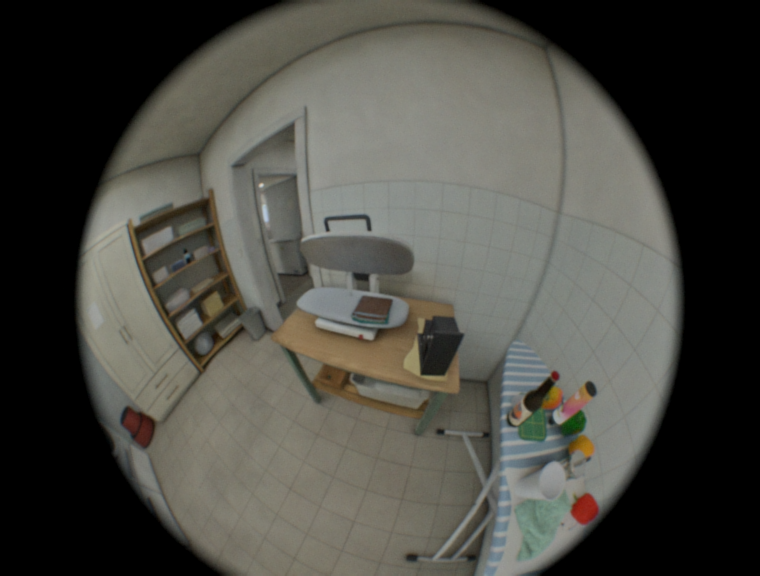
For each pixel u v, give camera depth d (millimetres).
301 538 315
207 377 1234
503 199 622
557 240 555
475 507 314
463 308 1034
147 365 498
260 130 679
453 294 1008
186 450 470
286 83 431
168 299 920
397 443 978
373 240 649
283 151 1734
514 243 714
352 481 737
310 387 1123
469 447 752
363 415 1178
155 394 515
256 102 512
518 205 602
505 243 736
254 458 731
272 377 1421
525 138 385
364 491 679
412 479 741
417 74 357
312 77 417
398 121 567
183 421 681
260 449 811
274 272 2284
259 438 886
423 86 402
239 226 1236
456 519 436
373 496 650
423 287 1050
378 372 649
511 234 697
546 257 660
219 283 1807
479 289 931
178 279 1120
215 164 895
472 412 1106
